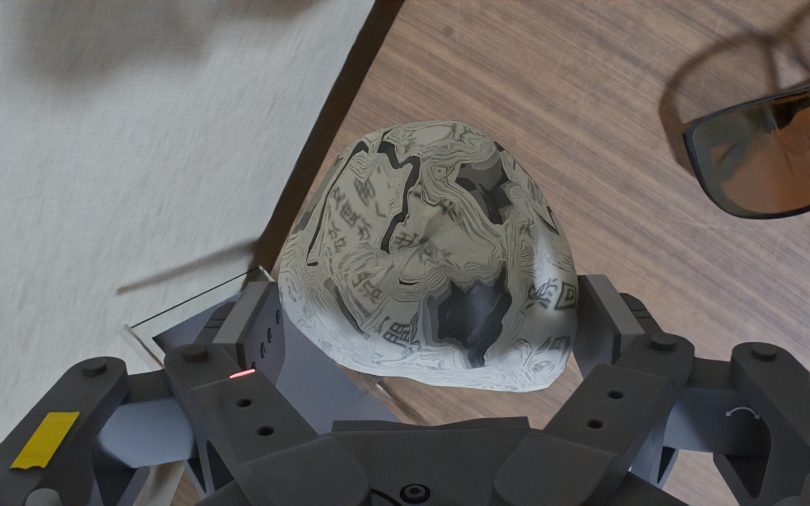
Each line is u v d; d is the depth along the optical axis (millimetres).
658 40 328
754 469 120
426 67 370
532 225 151
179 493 509
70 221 265
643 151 344
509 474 81
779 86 314
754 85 318
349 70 428
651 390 103
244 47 308
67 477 98
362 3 386
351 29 395
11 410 296
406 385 419
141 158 286
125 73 245
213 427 97
